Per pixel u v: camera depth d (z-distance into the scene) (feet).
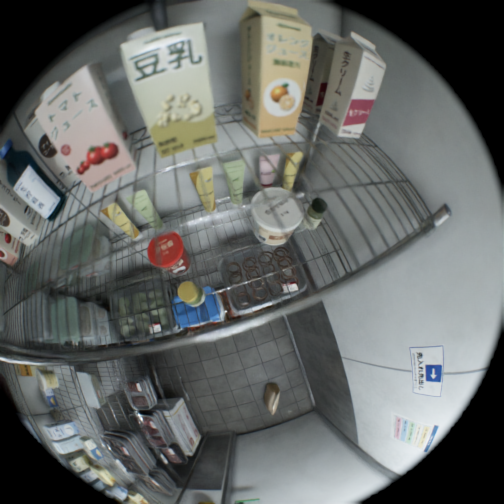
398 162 0.723
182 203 1.904
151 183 1.472
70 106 0.205
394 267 1.078
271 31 0.187
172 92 0.394
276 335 5.251
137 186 1.427
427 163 0.478
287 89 0.464
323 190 0.580
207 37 0.394
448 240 0.486
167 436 2.208
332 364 2.597
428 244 0.679
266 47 0.265
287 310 0.415
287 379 4.638
